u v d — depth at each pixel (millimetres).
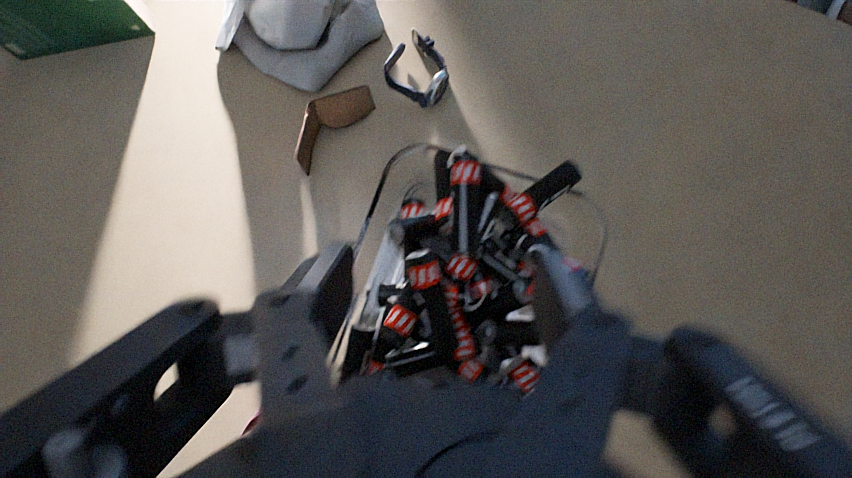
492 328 218
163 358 86
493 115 560
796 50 569
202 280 527
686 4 585
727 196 535
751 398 77
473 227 212
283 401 67
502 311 223
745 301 512
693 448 92
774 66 566
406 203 254
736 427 77
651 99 560
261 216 540
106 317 521
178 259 532
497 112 561
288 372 73
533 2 589
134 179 552
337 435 57
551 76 569
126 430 79
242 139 560
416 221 229
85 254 535
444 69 537
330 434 58
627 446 485
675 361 93
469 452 66
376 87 570
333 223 537
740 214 531
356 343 234
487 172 240
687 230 528
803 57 567
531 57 574
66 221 543
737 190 536
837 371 495
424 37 582
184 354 92
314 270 124
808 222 527
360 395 77
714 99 559
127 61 583
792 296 512
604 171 544
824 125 550
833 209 530
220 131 562
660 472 479
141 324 94
